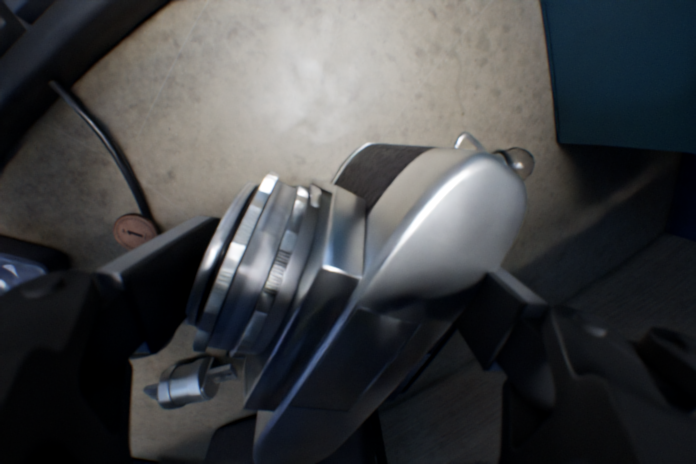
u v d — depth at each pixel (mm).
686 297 172
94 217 106
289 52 95
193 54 88
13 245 94
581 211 176
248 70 95
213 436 191
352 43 99
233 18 86
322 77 102
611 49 90
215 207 117
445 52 108
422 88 113
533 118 132
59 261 103
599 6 84
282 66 97
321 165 119
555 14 101
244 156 110
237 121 103
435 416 213
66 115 86
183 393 135
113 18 69
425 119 120
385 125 117
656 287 192
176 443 200
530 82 122
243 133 105
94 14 63
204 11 83
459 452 182
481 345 53
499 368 51
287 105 104
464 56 110
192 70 91
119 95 88
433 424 209
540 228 174
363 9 94
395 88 110
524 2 103
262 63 95
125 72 85
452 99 118
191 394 134
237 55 92
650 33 75
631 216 196
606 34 88
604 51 93
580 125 122
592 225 187
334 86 105
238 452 169
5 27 55
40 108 79
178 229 57
